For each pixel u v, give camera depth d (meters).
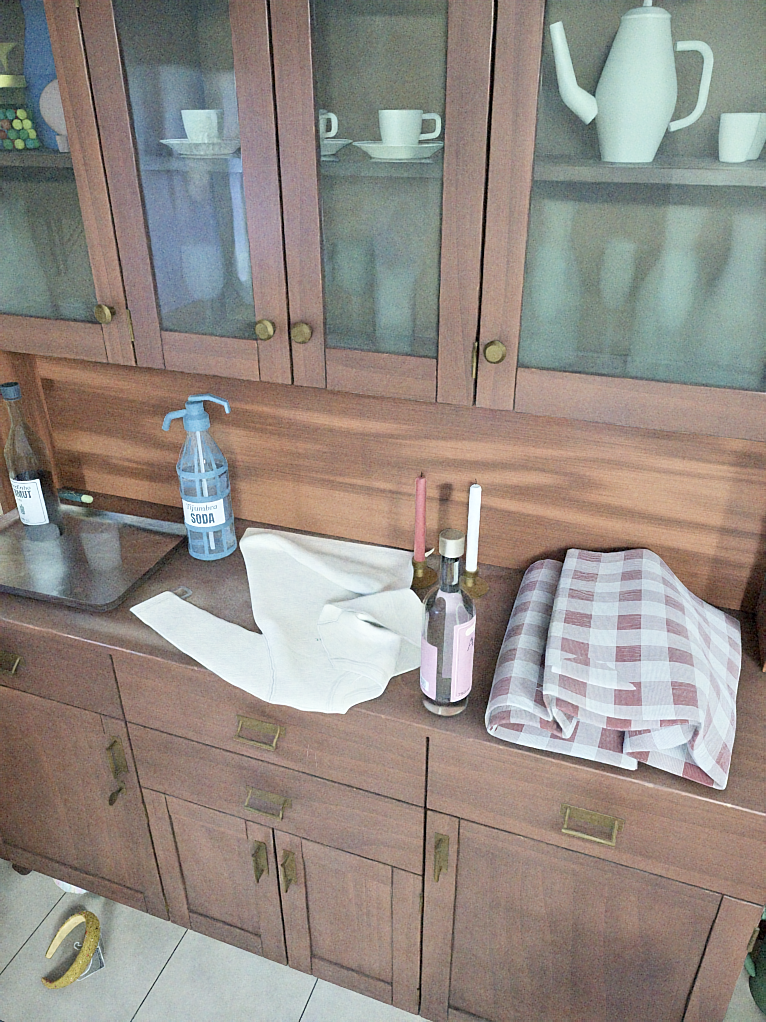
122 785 1.469
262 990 1.622
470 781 1.140
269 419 1.515
